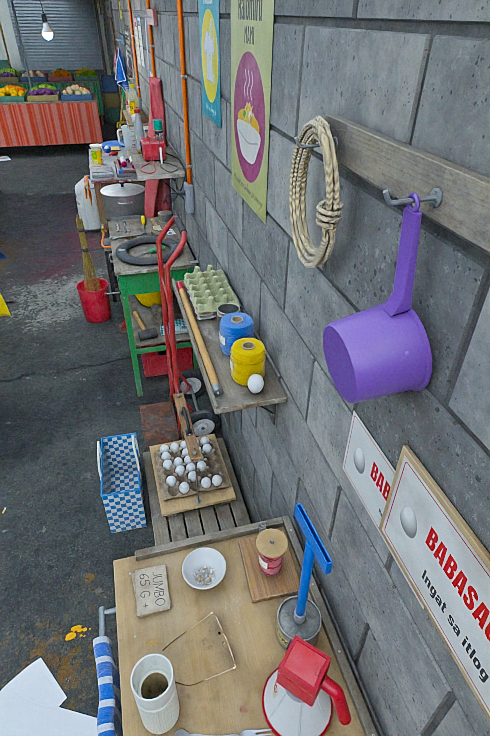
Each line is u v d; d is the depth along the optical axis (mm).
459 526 616
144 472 2332
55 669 1636
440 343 613
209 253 2081
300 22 879
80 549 1998
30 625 1751
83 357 3099
